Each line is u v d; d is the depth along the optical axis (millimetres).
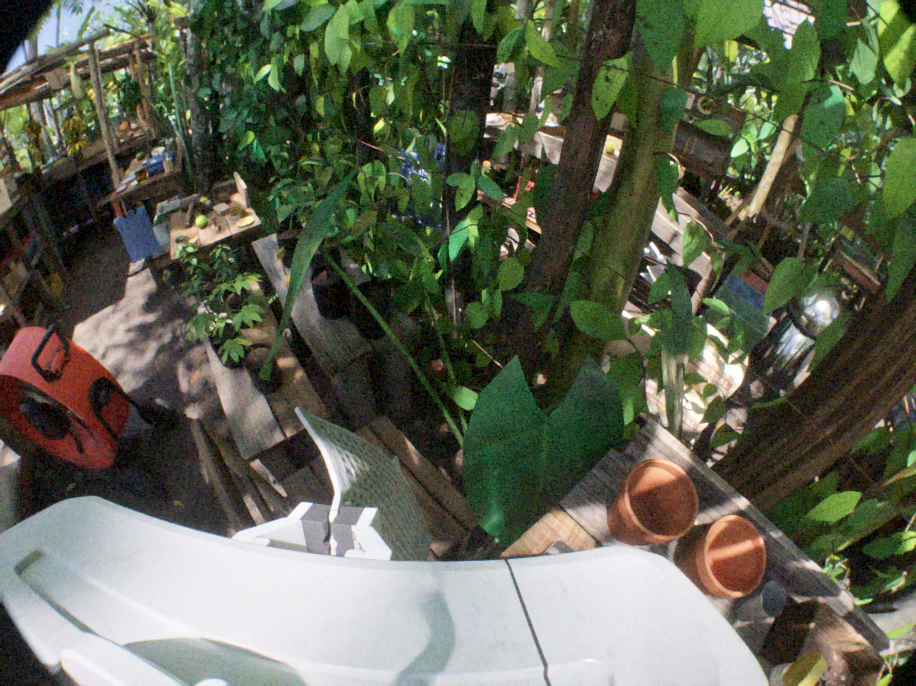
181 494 1032
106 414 805
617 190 718
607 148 2091
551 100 747
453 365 1254
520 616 57
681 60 477
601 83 487
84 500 64
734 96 523
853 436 374
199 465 1141
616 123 3159
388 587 66
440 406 1078
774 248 3427
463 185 804
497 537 642
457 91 833
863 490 906
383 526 184
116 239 2341
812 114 342
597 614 55
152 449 1125
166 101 5416
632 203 707
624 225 747
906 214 229
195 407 1326
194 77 2273
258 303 880
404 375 1193
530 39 445
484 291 1067
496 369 1714
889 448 872
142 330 1593
